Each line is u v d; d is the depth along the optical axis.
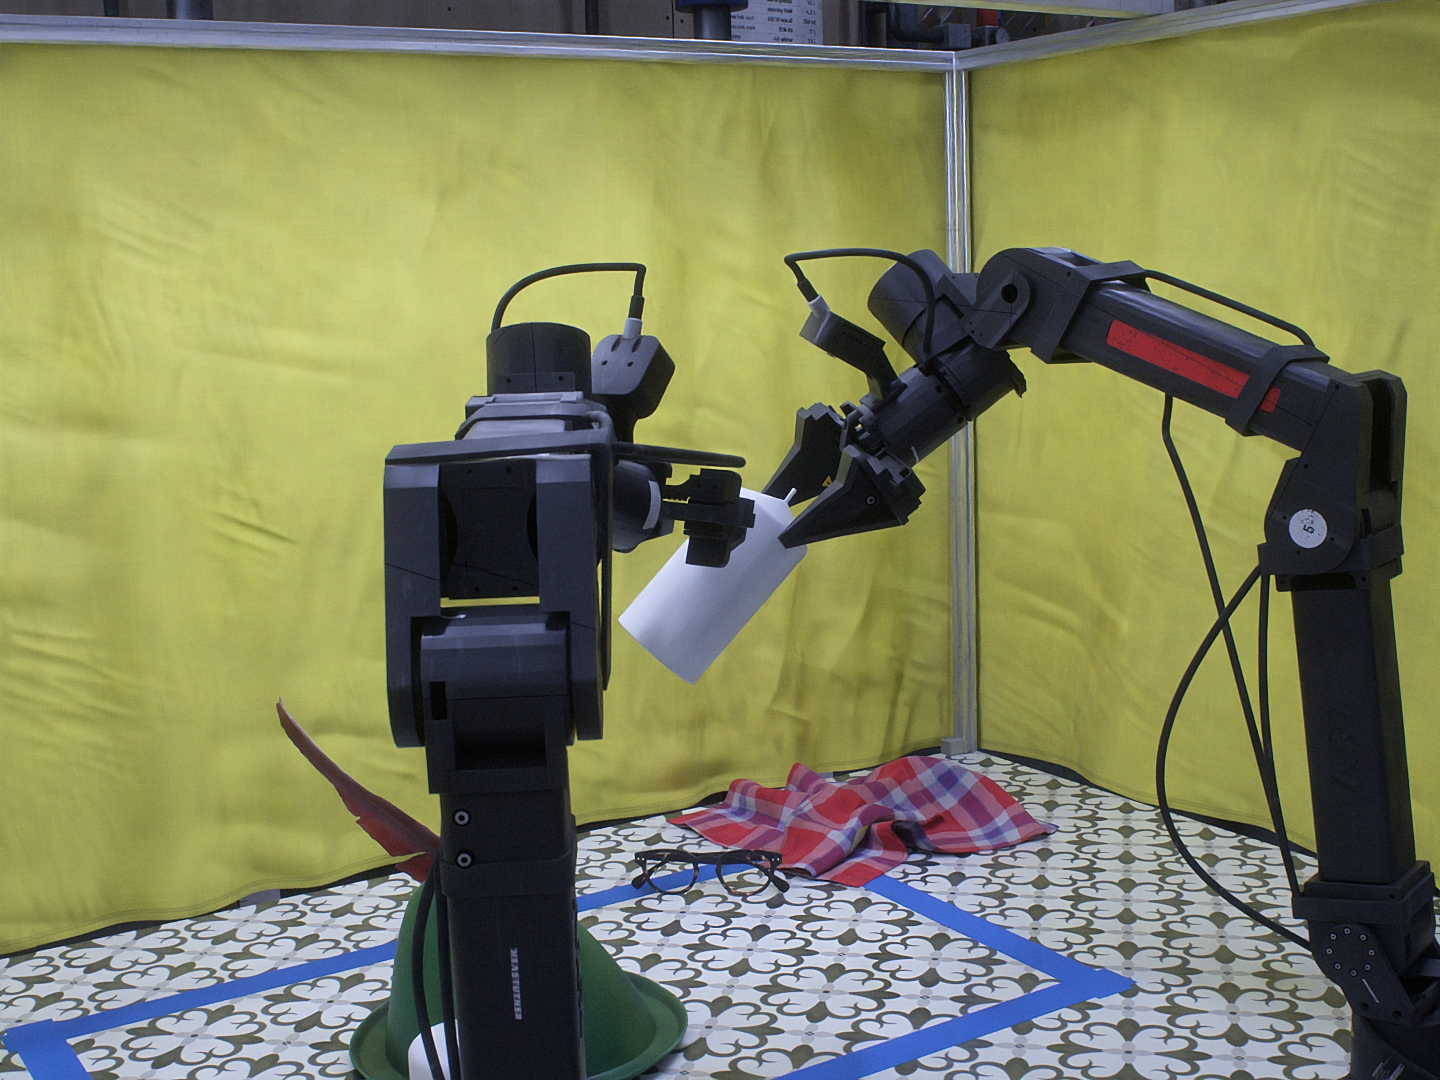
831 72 1.844
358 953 1.474
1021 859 1.650
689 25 2.905
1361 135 1.508
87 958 1.480
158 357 1.510
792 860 1.640
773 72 1.818
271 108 1.546
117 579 1.514
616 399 1.074
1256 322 1.643
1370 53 1.492
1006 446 1.949
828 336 1.178
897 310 1.232
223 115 1.517
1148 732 1.791
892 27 2.981
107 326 1.481
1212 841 1.679
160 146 1.496
